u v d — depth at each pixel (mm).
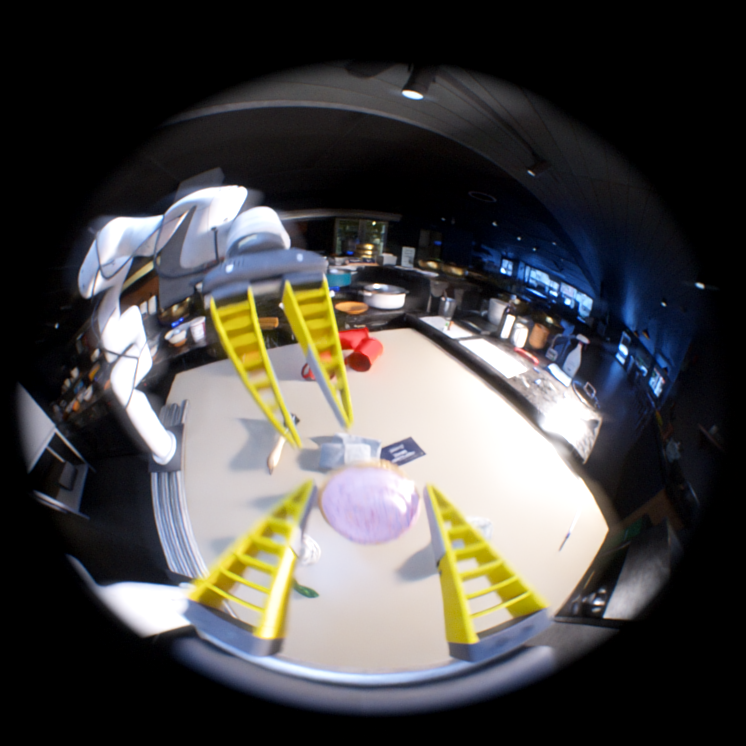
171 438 383
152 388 721
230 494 360
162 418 442
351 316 1121
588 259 1472
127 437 659
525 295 2551
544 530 289
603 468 1030
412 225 4820
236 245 139
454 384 761
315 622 114
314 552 277
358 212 3247
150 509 483
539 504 365
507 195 1124
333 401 130
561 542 223
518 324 1023
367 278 1670
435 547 75
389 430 574
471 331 1114
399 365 830
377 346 784
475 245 8359
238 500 354
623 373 4023
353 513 96
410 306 1359
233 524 298
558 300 8097
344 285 1331
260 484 403
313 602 176
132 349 206
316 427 562
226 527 284
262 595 152
